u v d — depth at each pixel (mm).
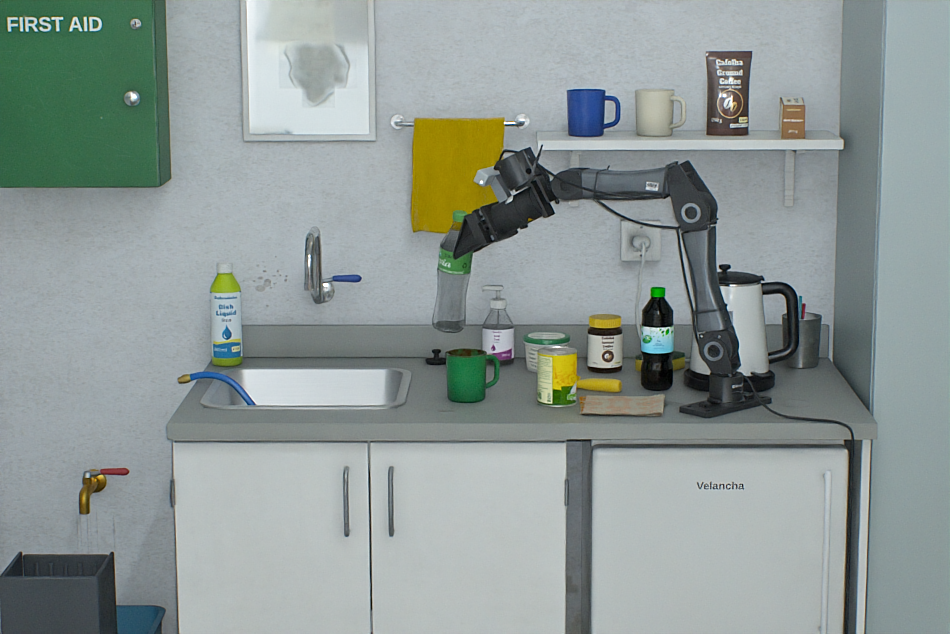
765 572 3818
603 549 3816
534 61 4216
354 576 3817
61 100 4099
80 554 4120
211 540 3809
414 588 3819
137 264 4313
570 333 4293
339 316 4326
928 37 3703
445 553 3805
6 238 4307
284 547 3809
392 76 4227
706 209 3755
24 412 4379
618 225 4277
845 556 3817
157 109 4119
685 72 4214
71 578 3962
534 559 3804
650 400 3878
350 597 3825
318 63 4210
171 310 4330
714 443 3839
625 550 3815
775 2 4183
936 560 3890
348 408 3847
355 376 4181
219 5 4206
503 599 3820
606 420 3752
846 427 3710
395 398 4171
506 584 3814
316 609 3831
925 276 3787
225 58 4226
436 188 4199
